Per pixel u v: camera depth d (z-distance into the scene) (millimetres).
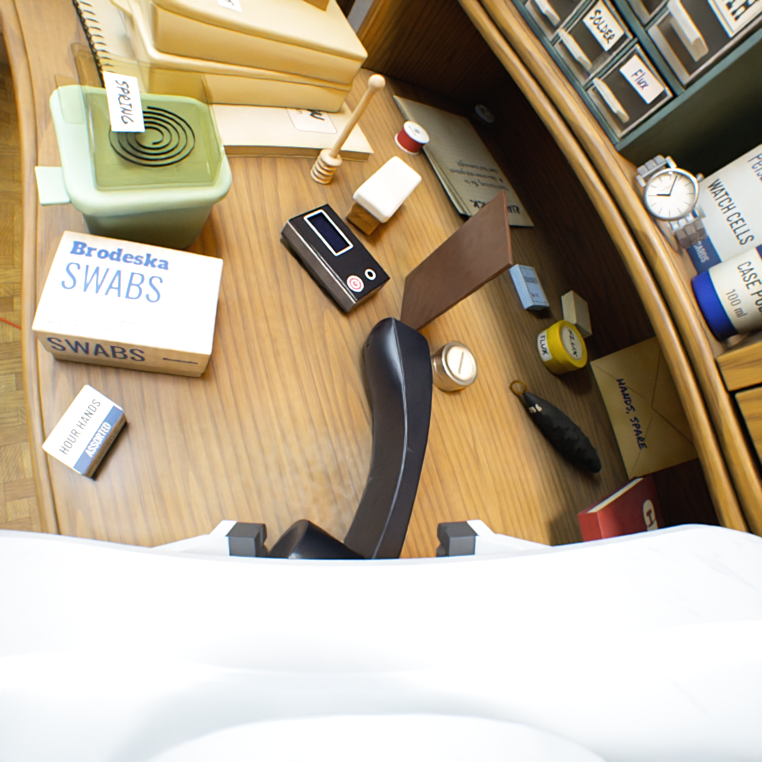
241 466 219
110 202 159
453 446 305
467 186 447
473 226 262
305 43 257
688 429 394
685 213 193
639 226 210
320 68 287
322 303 286
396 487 213
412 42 419
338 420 262
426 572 70
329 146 330
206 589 60
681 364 203
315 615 55
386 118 421
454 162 455
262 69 268
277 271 275
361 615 55
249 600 58
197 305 193
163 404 207
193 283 196
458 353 310
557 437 353
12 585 52
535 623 51
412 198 386
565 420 352
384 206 292
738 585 54
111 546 71
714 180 226
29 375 171
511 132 538
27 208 192
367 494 243
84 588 53
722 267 193
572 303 457
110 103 147
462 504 291
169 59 223
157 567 65
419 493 275
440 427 304
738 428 181
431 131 457
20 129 205
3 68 826
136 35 229
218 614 53
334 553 182
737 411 187
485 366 355
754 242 211
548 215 521
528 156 525
